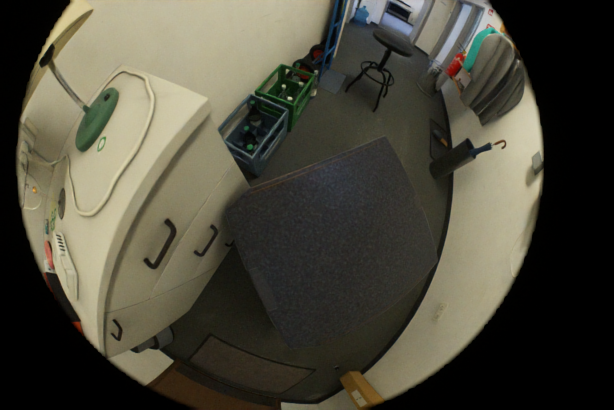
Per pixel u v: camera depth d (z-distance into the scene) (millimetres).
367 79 1537
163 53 390
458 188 897
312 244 404
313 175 482
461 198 811
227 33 582
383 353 428
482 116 604
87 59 144
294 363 514
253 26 683
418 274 338
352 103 1366
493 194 420
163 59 406
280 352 574
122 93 201
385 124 1290
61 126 139
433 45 1925
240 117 1129
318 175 482
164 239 232
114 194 129
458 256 551
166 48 387
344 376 357
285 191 462
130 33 230
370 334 594
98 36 134
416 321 483
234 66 773
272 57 1039
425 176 1096
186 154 209
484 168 595
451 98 1307
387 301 314
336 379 357
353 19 2521
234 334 635
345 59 1675
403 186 469
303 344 268
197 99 182
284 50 1117
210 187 320
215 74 691
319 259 387
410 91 1540
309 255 392
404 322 578
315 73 1116
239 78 874
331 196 457
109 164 144
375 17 2371
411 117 1355
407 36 2661
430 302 516
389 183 473
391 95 1462
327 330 290
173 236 211
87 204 118
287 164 1120
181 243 298
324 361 508
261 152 1143
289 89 1293
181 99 183
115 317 87
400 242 394
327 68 1529
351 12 2091
